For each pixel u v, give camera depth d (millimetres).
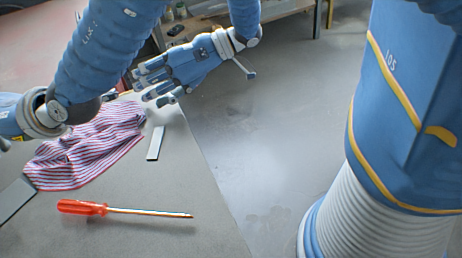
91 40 399
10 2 1548
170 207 738
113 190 791
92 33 392
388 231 919
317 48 2571
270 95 2256
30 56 1175
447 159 581
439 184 626
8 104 559
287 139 1959
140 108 990
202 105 2272
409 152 644
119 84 1271
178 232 693
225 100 2279
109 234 709
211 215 710
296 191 1704
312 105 2134
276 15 2403
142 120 943
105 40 393
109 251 682
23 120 507
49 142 895
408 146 646
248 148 1947
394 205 754
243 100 2255
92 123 927
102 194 787
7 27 1391
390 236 915
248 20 846
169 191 768
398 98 665
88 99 469
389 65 697
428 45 535
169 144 874
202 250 659
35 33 1305
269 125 2058
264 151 1916
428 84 548
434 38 514
